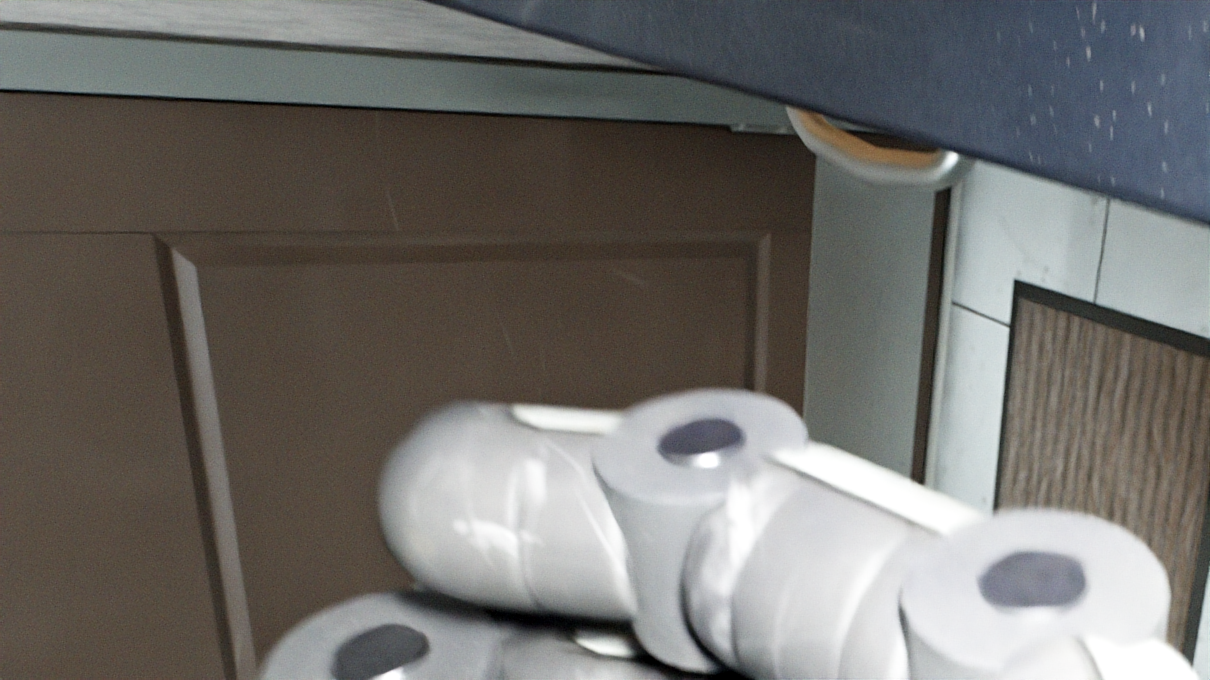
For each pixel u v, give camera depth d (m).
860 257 1.625
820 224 1.573
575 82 1.328
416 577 0.140
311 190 1.236
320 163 1.232
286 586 1.370
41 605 1.241
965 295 1.693
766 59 0.281
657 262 1.470
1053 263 1.553
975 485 1.754
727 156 1.469
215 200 1.193
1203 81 0.191
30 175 1.106
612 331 1.472
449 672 0.151
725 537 0.126
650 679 0.153
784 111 1.476
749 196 1.505
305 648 0.154
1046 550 0.118
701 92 1.410
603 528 0.132
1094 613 0.112
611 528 0.132
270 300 1.253
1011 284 1.619
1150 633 0.110
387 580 1.432
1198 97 0.192
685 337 1.528
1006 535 0.120
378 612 0.159
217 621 1.343
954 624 0.111
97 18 1.090
